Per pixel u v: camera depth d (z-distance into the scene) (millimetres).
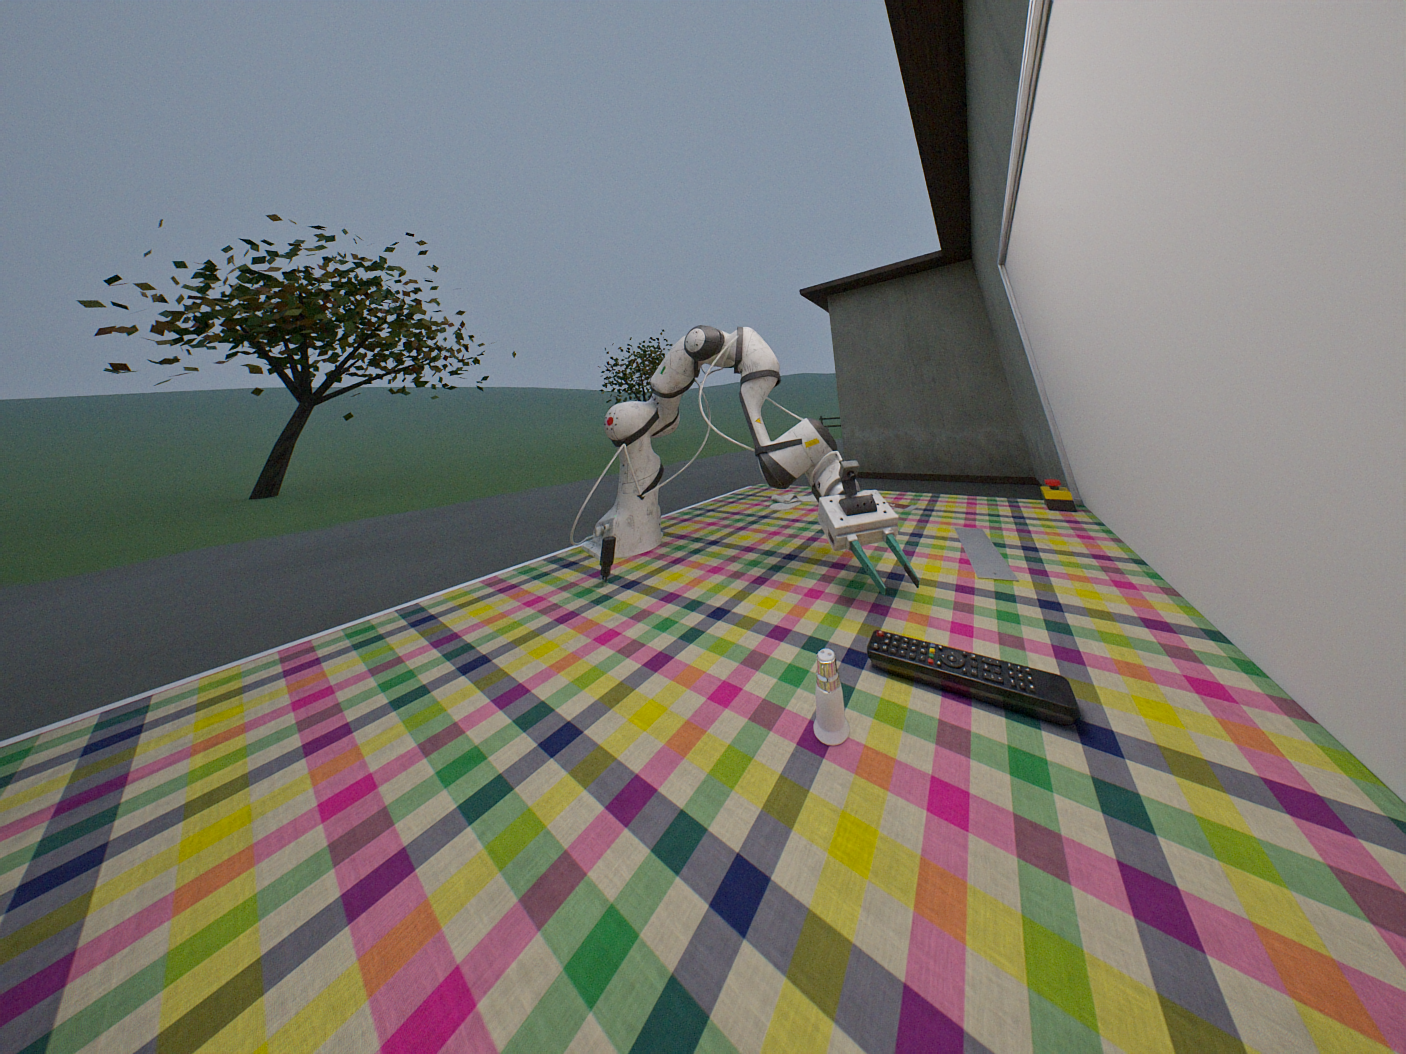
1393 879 207
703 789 281
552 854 243
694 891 220
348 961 199
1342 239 196
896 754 300
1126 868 218
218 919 220
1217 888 207
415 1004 182
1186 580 484
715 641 470
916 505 1089
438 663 458
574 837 253
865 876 222
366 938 207
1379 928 188
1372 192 177
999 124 1931
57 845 268
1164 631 437
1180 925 194
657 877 227
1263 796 253
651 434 943
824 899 212
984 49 1857
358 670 454
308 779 309
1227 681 355
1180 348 367
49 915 227
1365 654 245
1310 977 174
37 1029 181
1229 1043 158
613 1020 173
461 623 554
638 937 201
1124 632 439
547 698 387
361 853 251
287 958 201
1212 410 341
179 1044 174
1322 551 258
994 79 1810
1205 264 302
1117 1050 158
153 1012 184
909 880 219
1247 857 220
